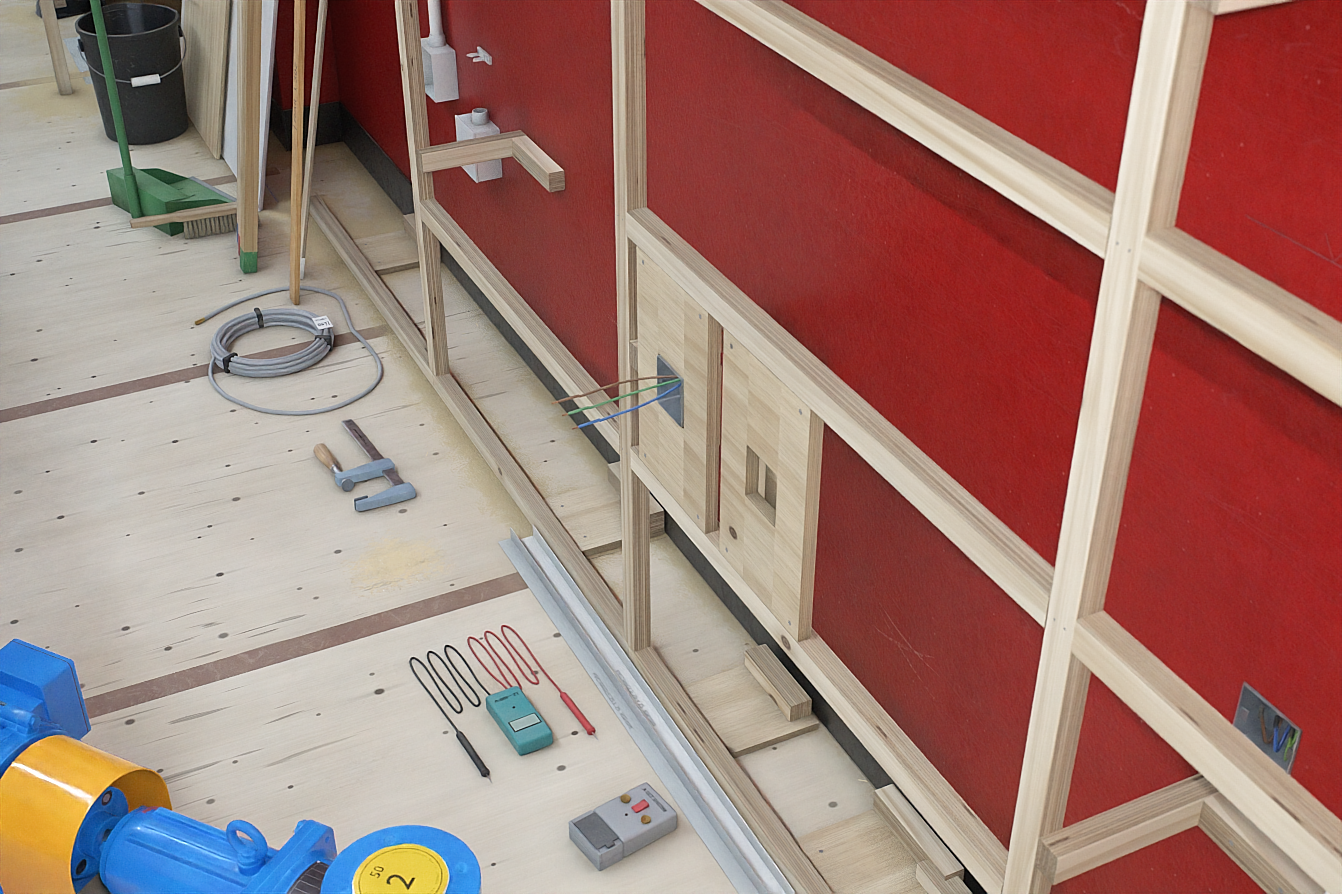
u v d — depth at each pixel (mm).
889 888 2111
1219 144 1379
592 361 2932
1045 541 1761
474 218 3374
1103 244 1228
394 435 3053
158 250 3708
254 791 2280
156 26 4268
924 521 1987
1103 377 1268
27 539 2779
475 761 2317
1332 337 1055
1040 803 1508
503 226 3211
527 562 2720
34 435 3055
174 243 3738
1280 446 1400
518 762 2327
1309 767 1466
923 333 1884
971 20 1653
